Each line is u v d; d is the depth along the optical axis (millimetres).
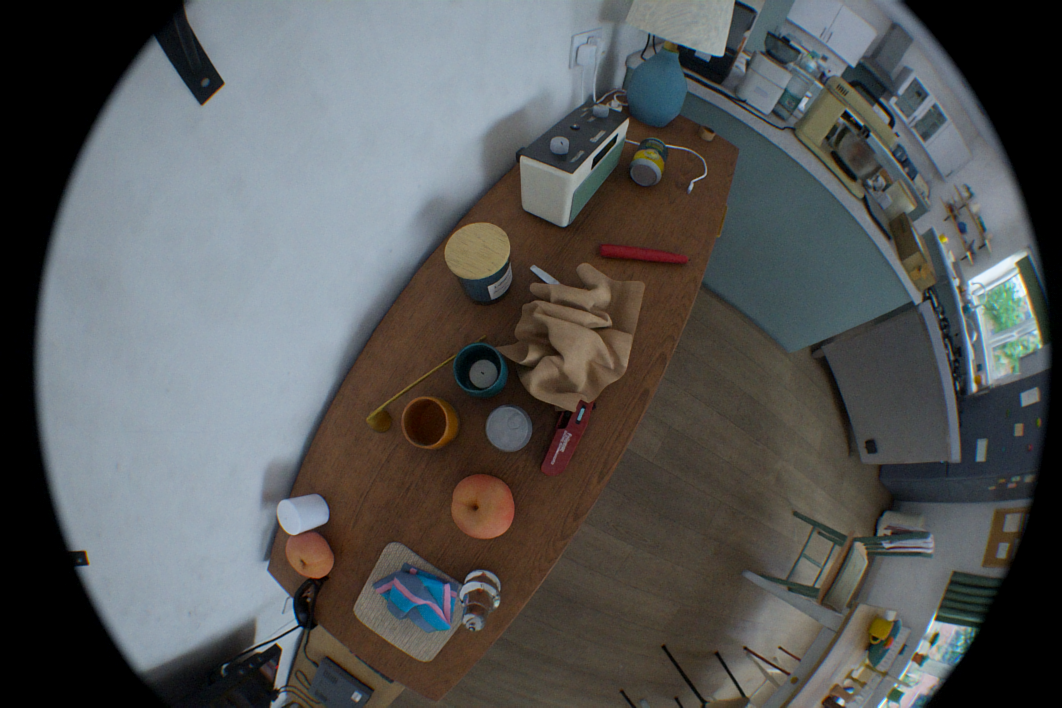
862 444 1024
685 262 439
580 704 843
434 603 300
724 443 1189
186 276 109
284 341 264
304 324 286
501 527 297
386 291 414
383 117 214
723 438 1194
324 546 299
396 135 248
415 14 129
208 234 115
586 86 515
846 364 1044
